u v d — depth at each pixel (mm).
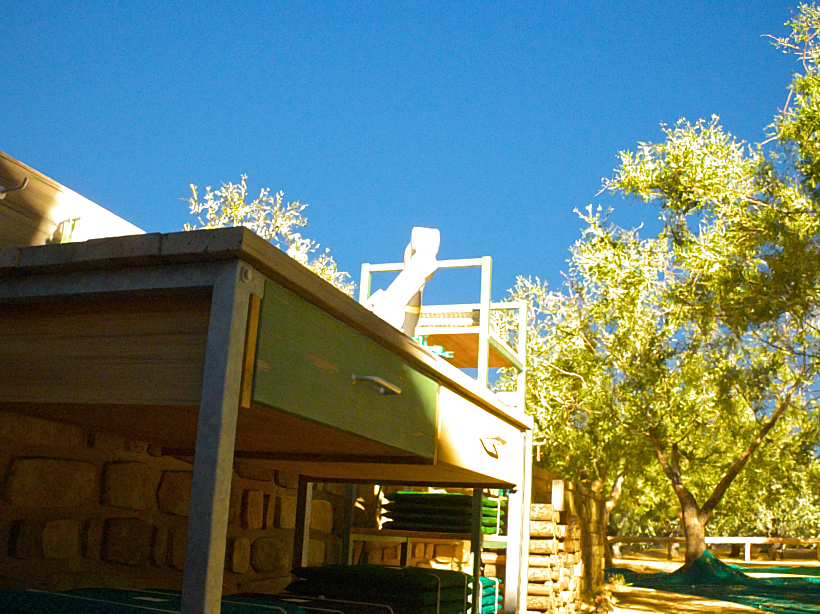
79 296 1155
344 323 1351
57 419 1522
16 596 1144
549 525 4530
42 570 1721
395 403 1537
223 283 1058
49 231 1692
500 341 3196
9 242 1587
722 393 11507
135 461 2028
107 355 1149
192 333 1109
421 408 1665
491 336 3081
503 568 4552
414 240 2239
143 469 2043
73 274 1153
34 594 1156
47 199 1689
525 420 2423
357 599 1865
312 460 1821
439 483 2483
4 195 1572
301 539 2614
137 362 1128
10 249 1167
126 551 1959
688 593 8614
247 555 2474
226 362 1026
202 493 990
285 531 2735
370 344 1440
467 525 3062
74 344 1175
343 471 2292
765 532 34116
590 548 8569
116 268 1137
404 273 2215
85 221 1798
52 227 1701
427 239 2241
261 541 2561
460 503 3006
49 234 1692
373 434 1437
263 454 1865
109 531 1915
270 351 1124
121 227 1913
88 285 1138
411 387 1617
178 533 2168
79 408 1331
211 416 1013
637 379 12785
